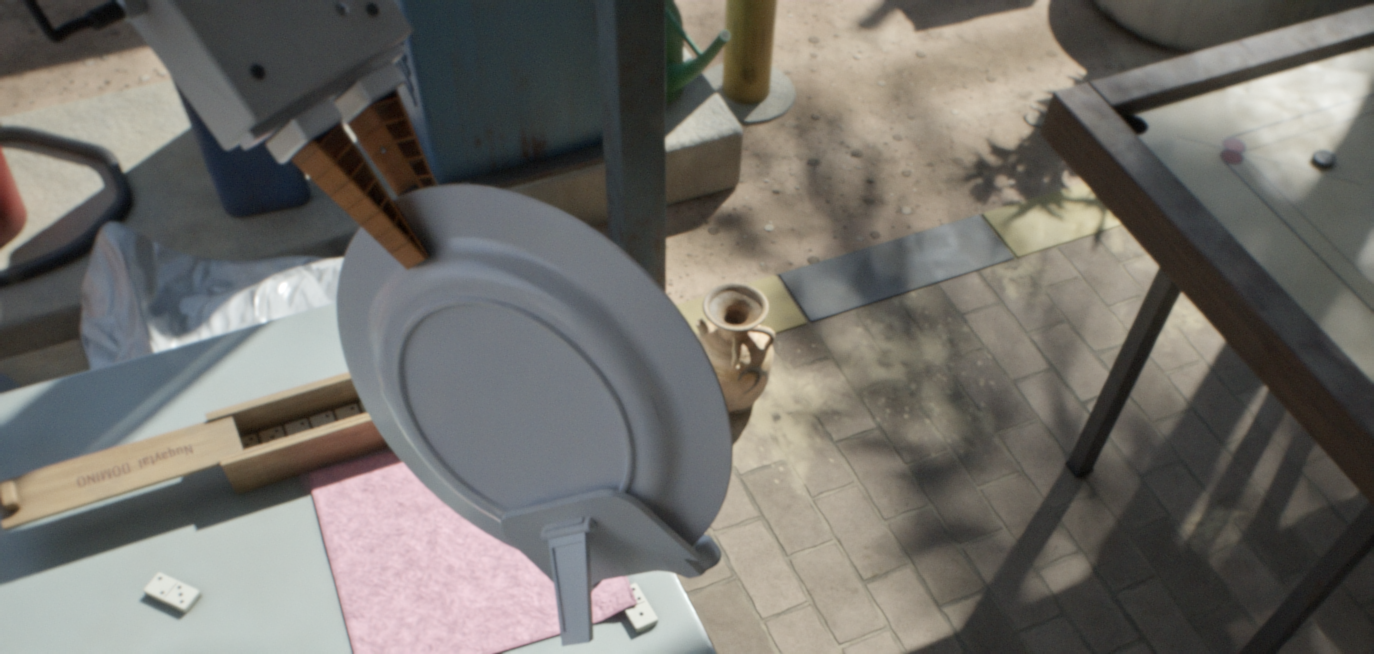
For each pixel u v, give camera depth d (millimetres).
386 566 1119
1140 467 2197
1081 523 2124
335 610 1095
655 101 1773
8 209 2112
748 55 2564
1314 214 1532
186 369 1235
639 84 1736
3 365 1619
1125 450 2216
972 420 2237
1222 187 1551
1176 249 1496
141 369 1232
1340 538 1633
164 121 2340
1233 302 1438
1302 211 1534
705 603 2002
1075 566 2076
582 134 2309
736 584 2025
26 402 1203
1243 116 1629
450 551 1131
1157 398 2286
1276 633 1822
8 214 2116
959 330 2355
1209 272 1457
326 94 566
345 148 567
